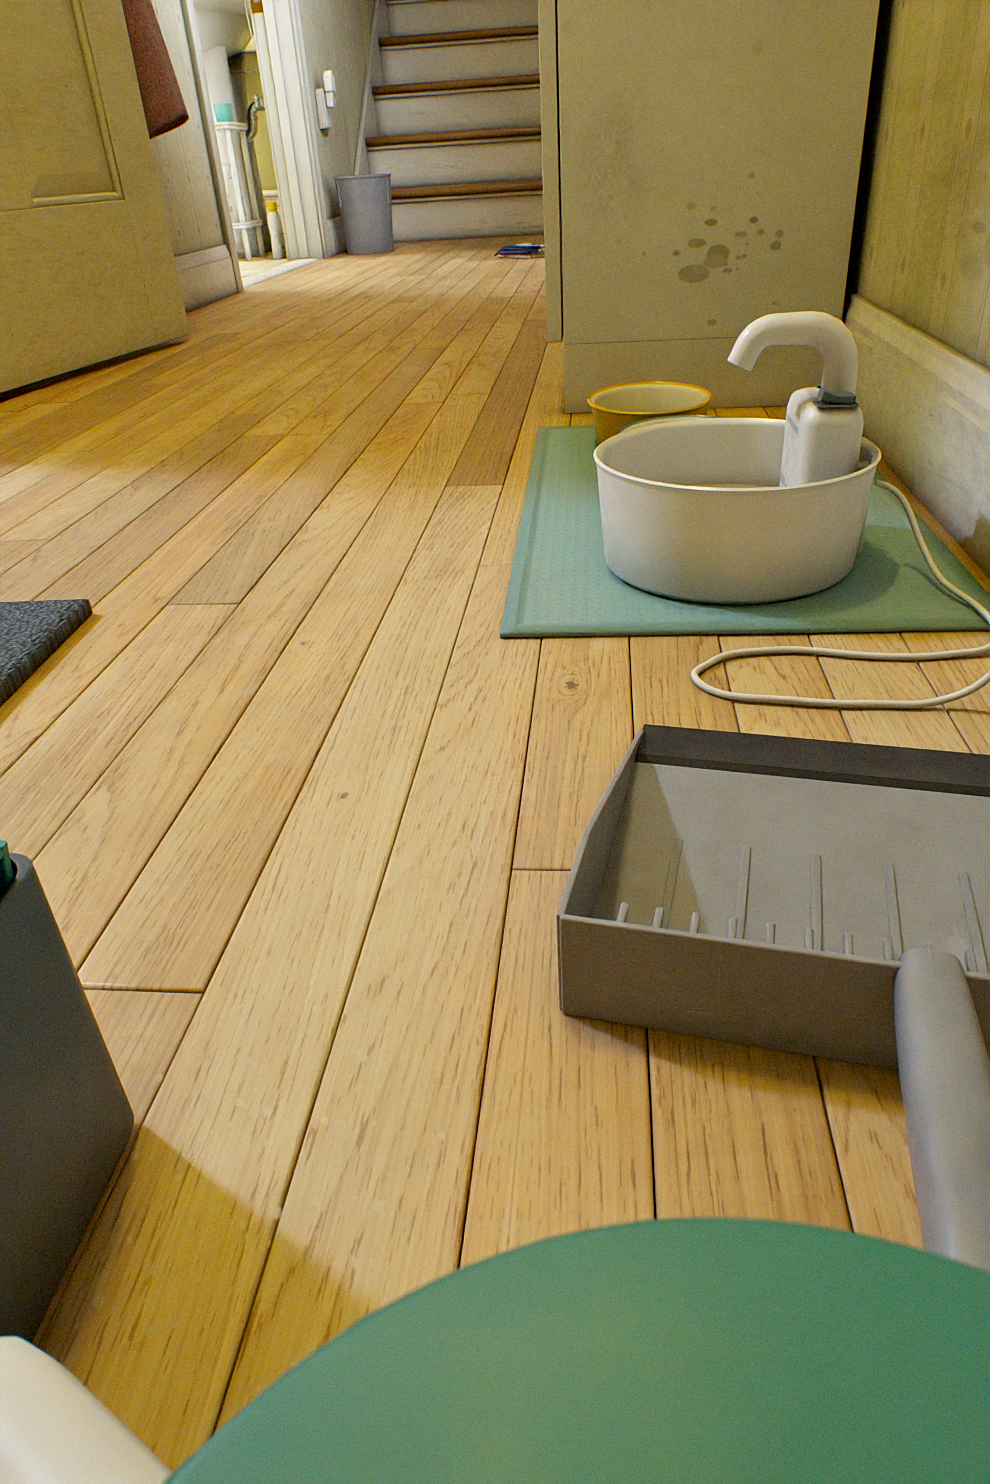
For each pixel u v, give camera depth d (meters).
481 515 0.858
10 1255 0.250
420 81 4.242
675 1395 0.065
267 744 0.536
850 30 0.950
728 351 1.120
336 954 0.390
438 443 1.086
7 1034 0.249
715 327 1.108
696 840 0.434
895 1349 0.067
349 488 0.954
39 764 0.531
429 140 3.912
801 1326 0.068
